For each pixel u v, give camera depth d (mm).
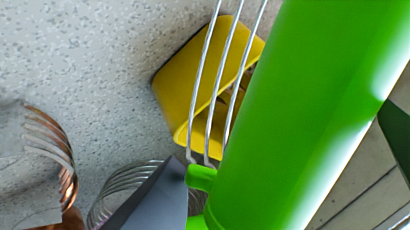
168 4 292
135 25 291
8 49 253
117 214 118
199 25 324
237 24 312
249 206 109
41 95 293
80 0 254
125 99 343
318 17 88
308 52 90
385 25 84
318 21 88
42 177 362
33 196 359
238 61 293
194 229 404
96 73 305
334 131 95
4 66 261
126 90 336
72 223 399
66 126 330
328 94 91
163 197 127
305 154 98
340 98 91
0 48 250
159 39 313
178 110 307
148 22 295
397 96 377
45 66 277
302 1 91
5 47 251
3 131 270
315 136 96
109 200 452
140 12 285
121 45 298
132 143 395
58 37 265
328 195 400
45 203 355
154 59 326
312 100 93
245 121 106
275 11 361
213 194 120
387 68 90
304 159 99
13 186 351
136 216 116
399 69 93
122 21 282
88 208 442
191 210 466
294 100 94
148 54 319
